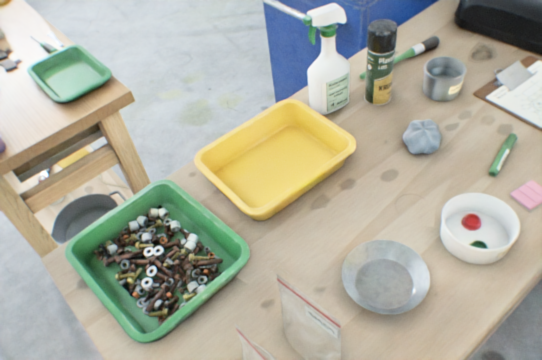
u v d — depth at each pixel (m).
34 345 1.796
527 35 1.236
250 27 3.099
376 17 1.387
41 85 1.365
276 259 0.932
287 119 1.171
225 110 2.576
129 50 3.080
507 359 1.573
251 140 1.134
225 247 0.951
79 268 0.903
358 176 1.048
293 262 0.923
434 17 1.423
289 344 0.818
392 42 1.067
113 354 0.842
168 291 0.899
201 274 0.911
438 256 0.897
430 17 1.425
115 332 0.869
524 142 1.059
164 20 3.283
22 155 1.242
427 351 0.784
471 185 0.997
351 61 1.326
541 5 1.212
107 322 0.884
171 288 0.903
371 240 0.889
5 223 2.217
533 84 1.174
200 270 0.924
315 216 0.990
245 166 1.102
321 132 1.109
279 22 1.653
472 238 0.909
